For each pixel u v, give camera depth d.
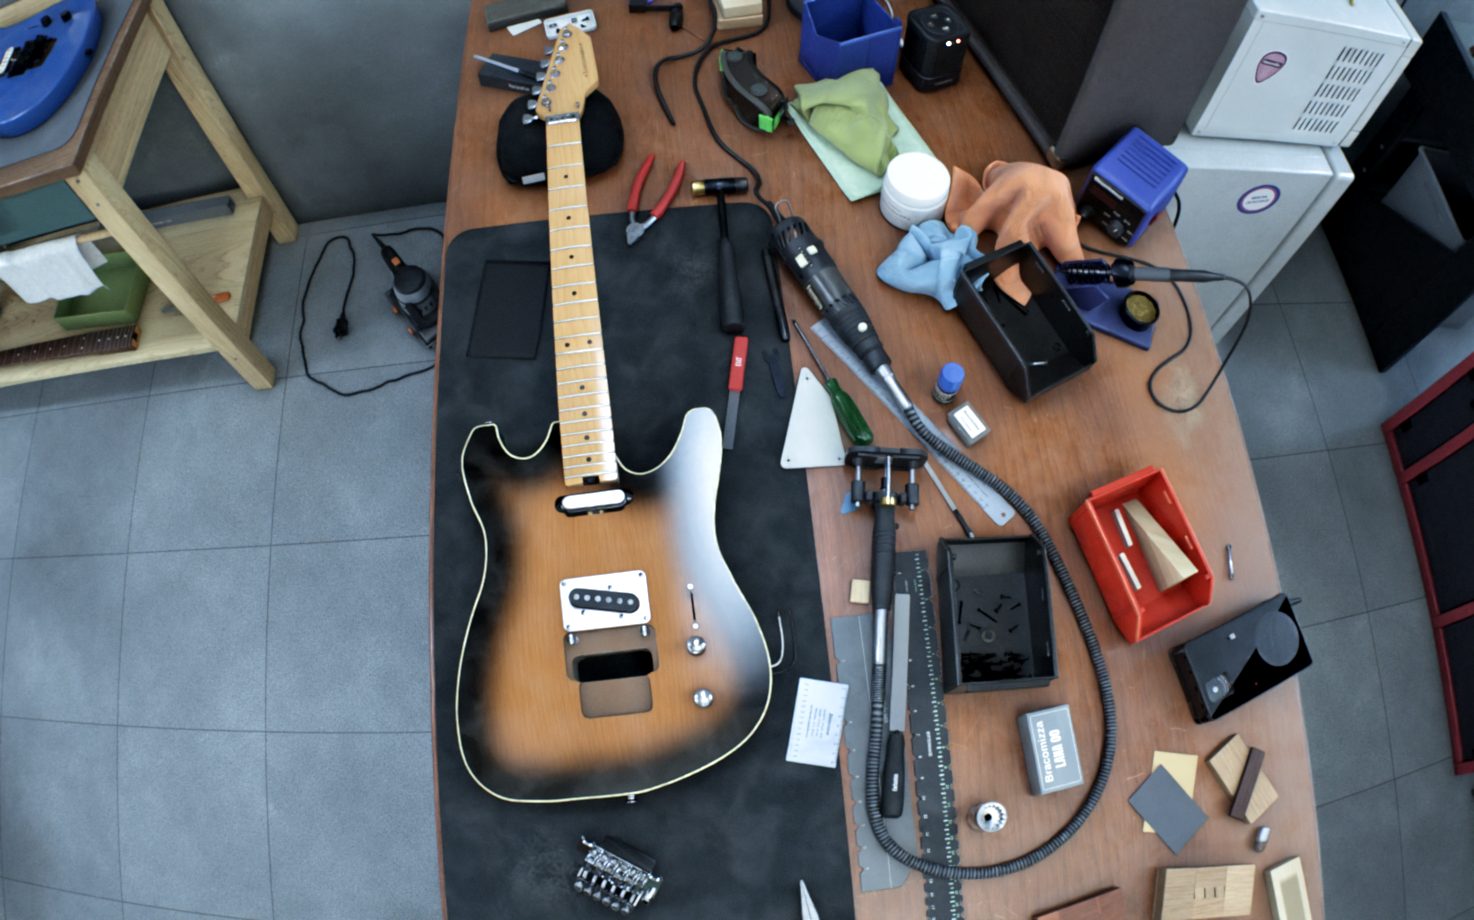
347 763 1.649
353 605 1.771
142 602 1.770
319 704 1.693
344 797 1.623
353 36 1.605
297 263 2.091
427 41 1.655
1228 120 1.271
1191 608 0.960
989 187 1.107
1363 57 1.120
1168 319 1.126
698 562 0.952
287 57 1.620
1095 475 1.046
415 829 1.602
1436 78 1.474
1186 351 1.108
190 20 1.465
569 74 1.155
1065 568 0.992
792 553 1.016
